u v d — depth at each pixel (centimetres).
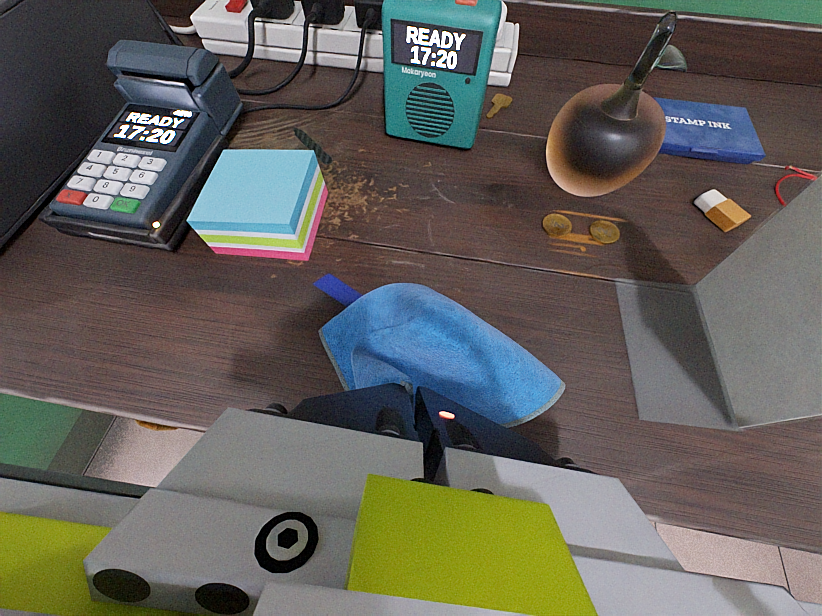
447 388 18.3
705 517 18.1
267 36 35.0
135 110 27.2
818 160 31.1
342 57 35.7
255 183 23.2
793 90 36.1
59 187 28.4
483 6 23.1
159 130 26.3
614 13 33.8
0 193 24.3
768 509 18.3
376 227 26.9
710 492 18.6
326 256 25.5
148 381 21.0
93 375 21.2
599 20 34.5
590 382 21.4
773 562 87.3
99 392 20.7
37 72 25.2
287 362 21.7
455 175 29.7
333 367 21.6
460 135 29.6
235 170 24.0
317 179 25.7
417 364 17.8
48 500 5.1
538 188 29.1
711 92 35.8
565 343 22.5
